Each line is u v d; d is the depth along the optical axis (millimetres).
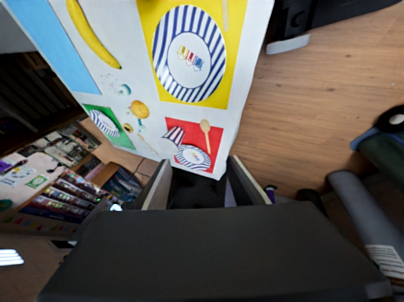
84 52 309
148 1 186
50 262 2521
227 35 186
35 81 1188
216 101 280
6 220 2551
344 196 934
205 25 178
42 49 350
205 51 213
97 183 3268
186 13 174
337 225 1150
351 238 1001
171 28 199
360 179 1041
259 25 167
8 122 978
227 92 255
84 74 367
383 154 665
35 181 2987
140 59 271
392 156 625
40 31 301
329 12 409
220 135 354
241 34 179
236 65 215
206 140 390
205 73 242
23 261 2071
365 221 760
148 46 240
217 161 464
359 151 869
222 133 346
